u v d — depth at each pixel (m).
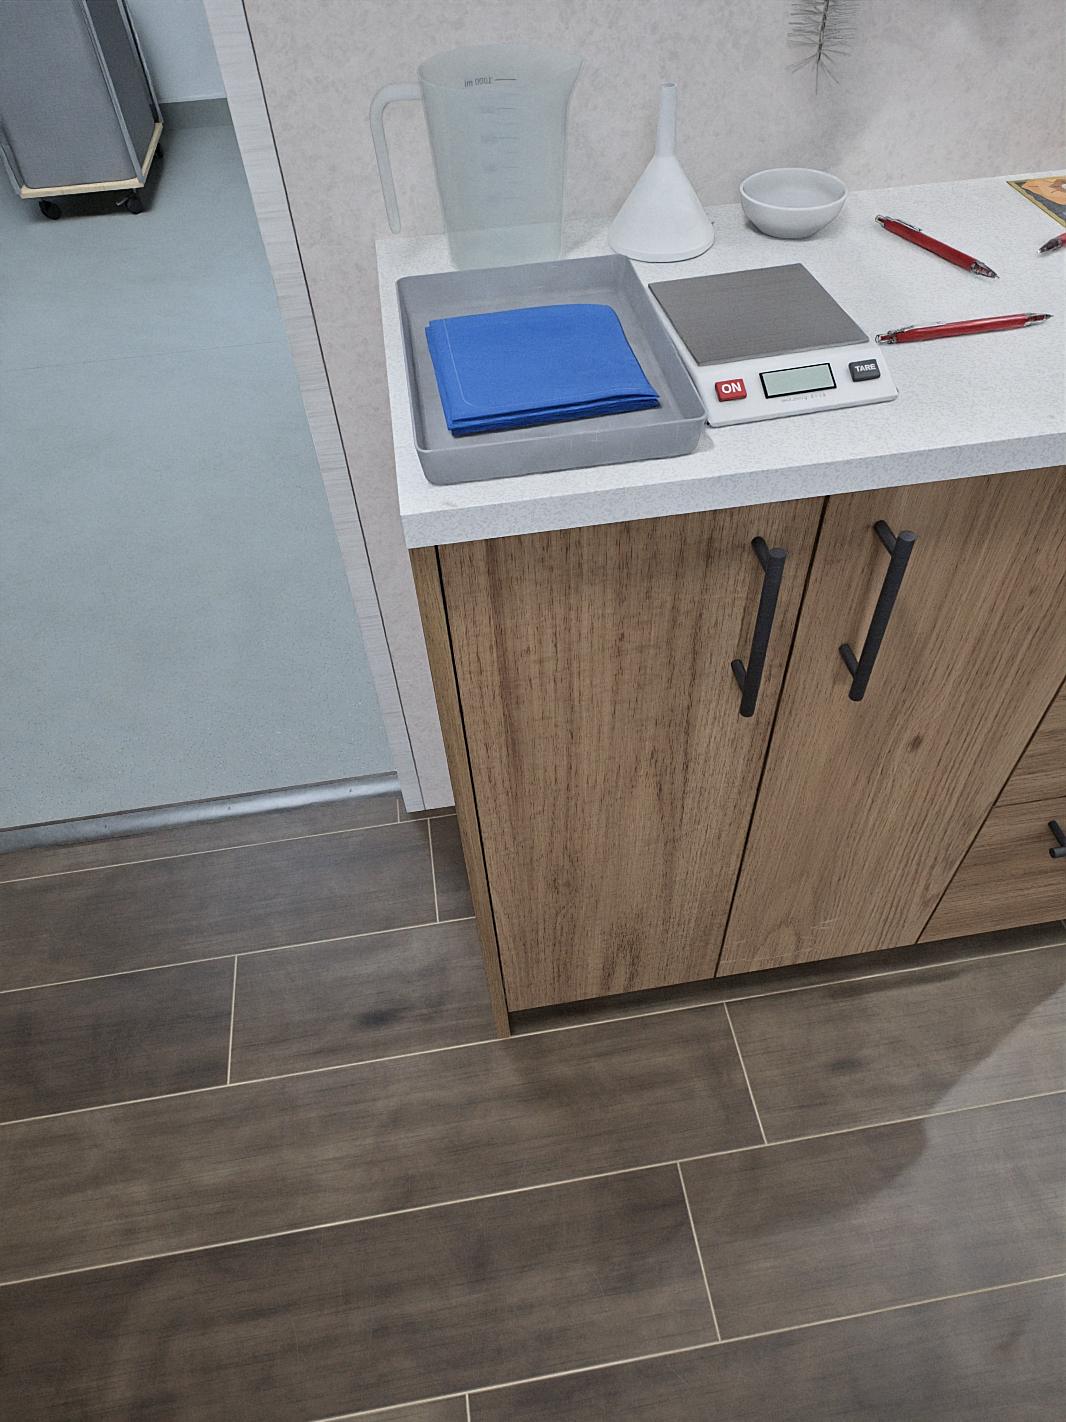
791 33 0.762
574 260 0.759
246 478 2.174
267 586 1.921
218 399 2.408
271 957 1.377
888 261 0.802
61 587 1.943
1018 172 0.915
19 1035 1.312
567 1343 1.053
